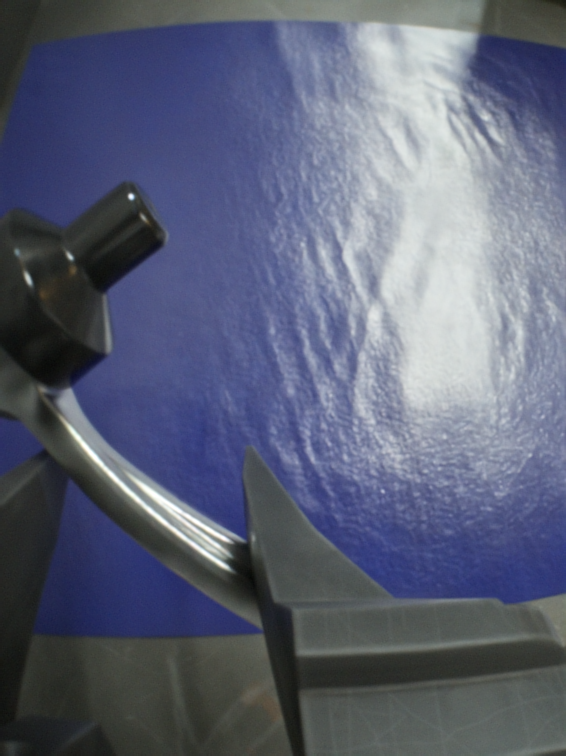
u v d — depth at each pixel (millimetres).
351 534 244
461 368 268
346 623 57
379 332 260
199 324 238
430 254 272
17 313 84
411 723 54
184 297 237
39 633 197
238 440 236
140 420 225
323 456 245
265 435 239
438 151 281
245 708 219
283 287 250
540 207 292
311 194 260
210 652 220
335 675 55
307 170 261
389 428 255
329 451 246
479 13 305
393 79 281
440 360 265
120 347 226
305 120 264
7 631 83
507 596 258
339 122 269
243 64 259
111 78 237
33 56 225
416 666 57
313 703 54
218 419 235
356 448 250
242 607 112
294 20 270
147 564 217
